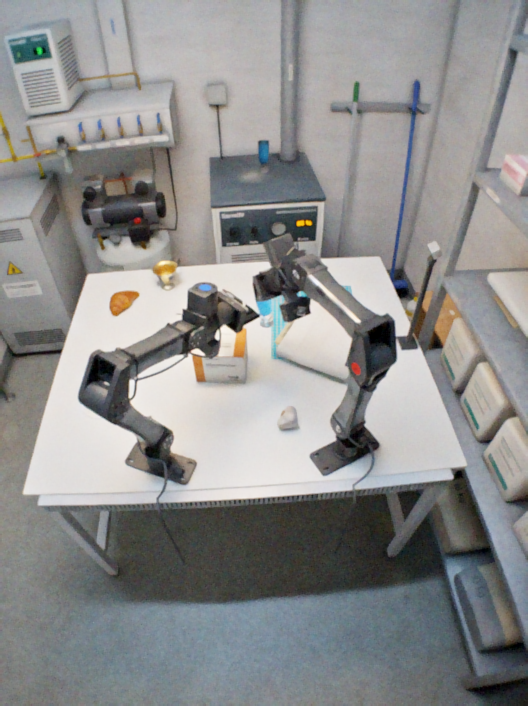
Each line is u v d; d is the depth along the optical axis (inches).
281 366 54.75
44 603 63.59
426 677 55.23
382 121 85.74
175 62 74.44
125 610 63.28
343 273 67.29
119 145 69.07
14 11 64.23
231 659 58.40
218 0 67.31
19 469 80.47
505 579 45.17
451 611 61.38
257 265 69.20
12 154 79.75
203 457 46.35
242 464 45.68
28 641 59.42
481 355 57.12
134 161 87.85
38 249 79.47
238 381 52.79
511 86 59.82
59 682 55.62
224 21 69.98
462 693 53.24
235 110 82.21
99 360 33.19
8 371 98.02
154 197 83.33
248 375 53.91
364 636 59.90
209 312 40.49
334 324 56.45
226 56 74.53
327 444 46.54
